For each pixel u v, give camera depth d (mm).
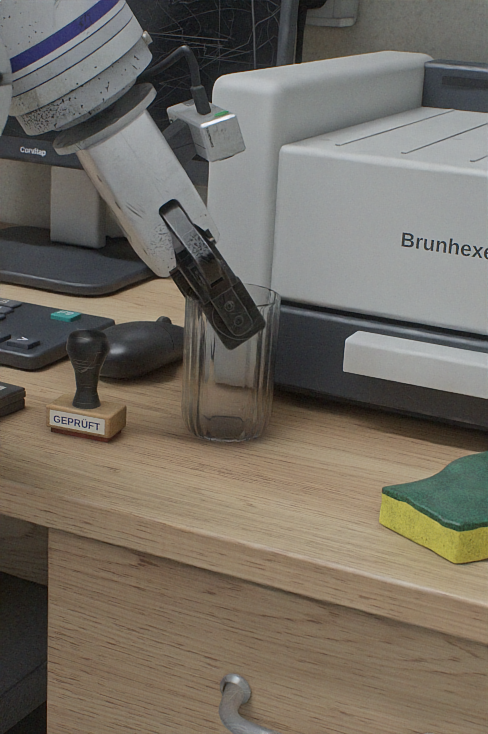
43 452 874
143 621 833
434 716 759
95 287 1244
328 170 923
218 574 799
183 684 832
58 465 855
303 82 955
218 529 775
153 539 788
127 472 849
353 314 1114
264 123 930
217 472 857
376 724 777
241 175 949
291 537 769
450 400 924
